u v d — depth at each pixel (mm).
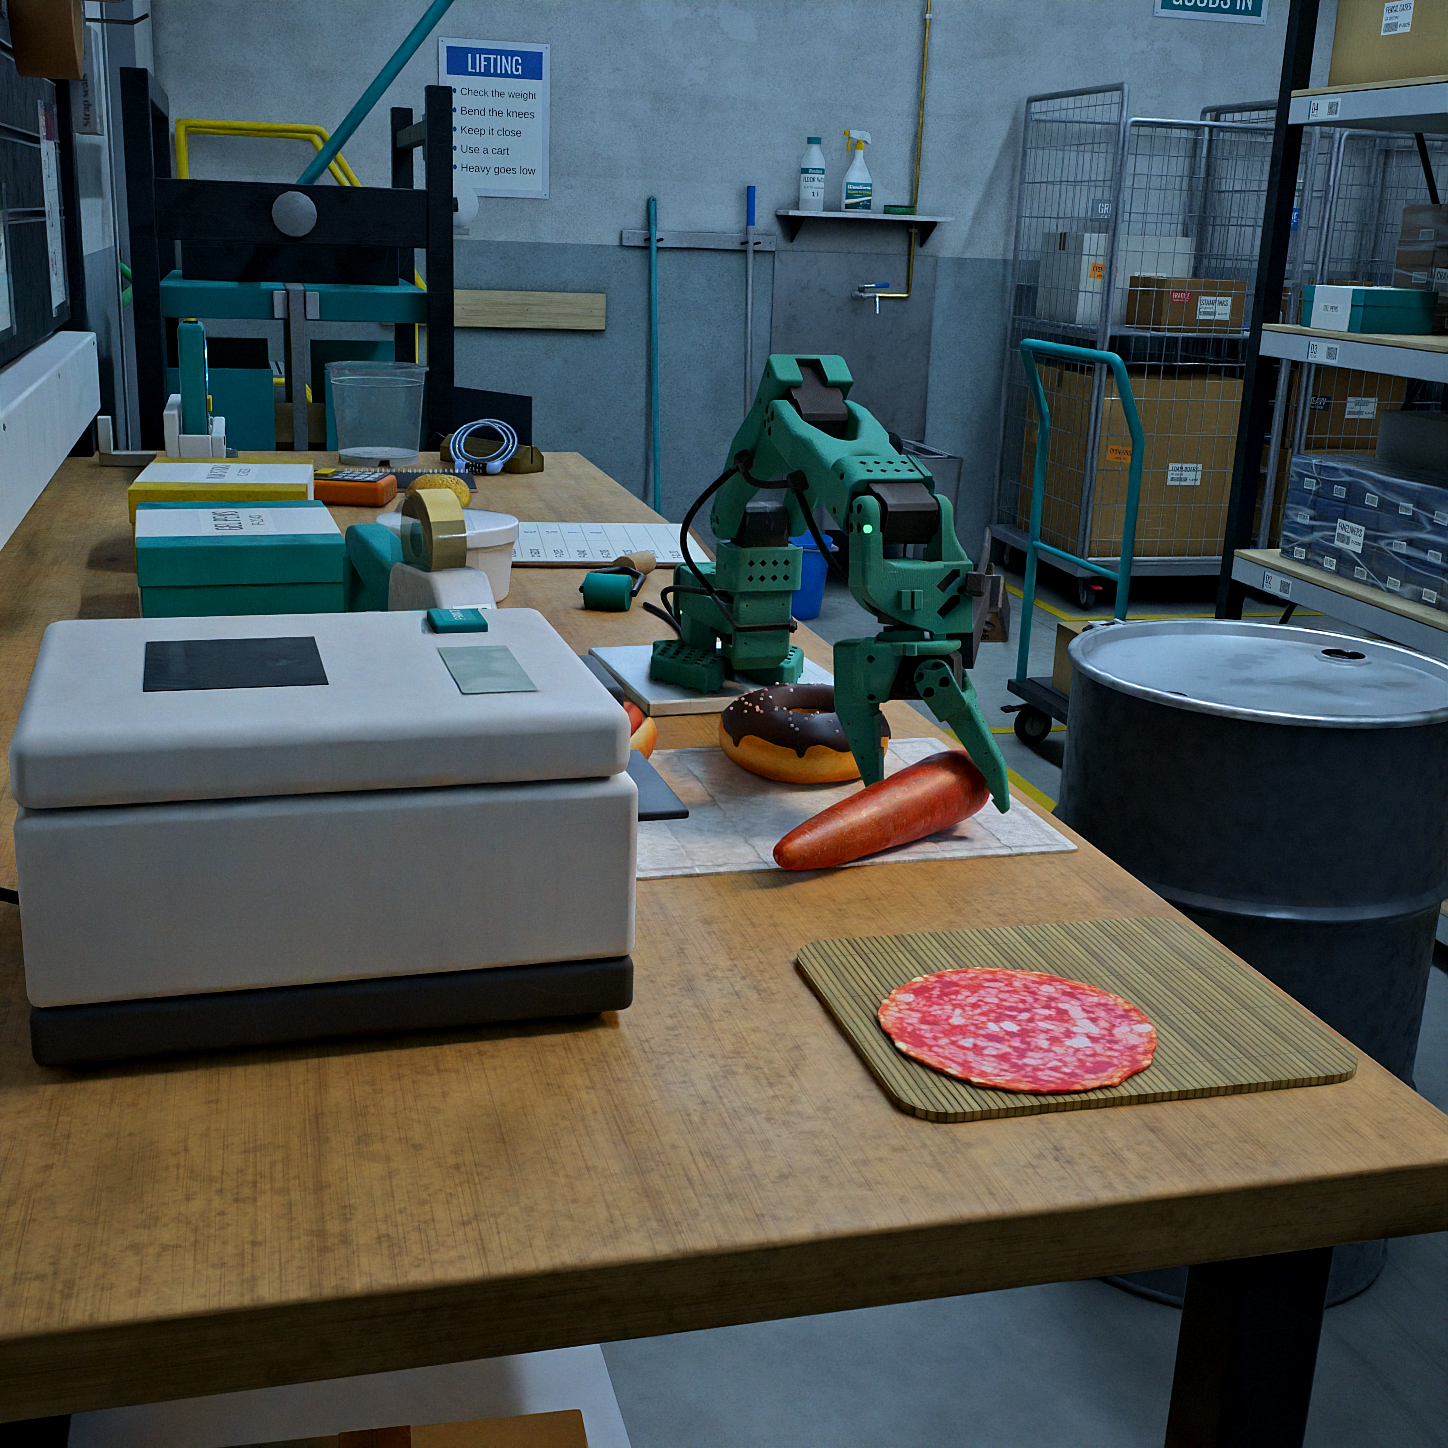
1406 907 1906
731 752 1013
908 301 6113
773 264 5957
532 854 668
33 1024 630
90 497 1873
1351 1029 1935
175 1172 584
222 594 1269
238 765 624
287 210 2639
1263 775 1846
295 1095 637
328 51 5400
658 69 5674
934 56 5898
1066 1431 1819
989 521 6446
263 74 5370
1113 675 1946
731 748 1012
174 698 654
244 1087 642
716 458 6102
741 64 5738
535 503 1951
